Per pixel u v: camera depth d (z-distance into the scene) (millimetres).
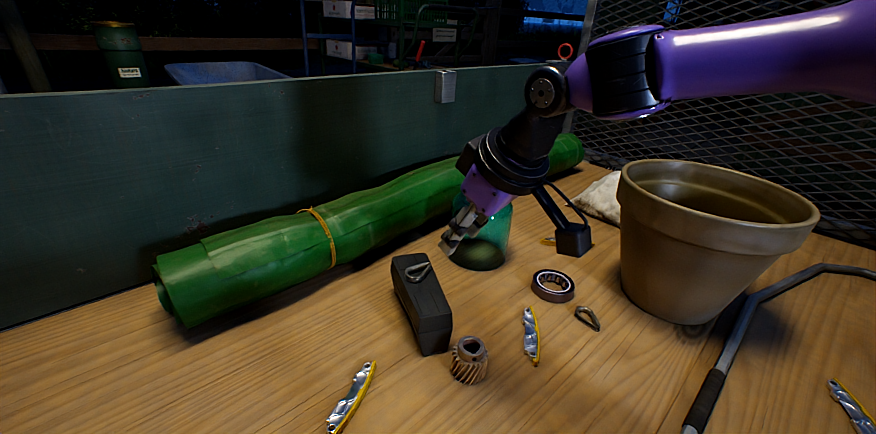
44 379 463
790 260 800
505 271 711
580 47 1219
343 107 755
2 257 498
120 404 438
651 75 230
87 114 501
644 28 226
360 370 497
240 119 632
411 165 941
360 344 537
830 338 599
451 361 500
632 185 563
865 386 521
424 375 496
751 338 587
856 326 628
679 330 594
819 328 617
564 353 541
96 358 492
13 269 509
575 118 1320
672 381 507
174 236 627
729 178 645
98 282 578
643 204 543
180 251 528
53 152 493
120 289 601
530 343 547
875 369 549
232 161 647
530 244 802
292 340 536
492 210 356
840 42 178
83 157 514
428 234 817
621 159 1239
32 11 6983
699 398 469
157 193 588
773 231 466
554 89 271
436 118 940
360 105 780
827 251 843
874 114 2358
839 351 575
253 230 577
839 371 541
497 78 1043
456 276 690
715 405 478
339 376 487
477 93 1010
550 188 1078
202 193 633
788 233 469
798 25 188
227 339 531
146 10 8056
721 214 656
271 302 602
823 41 181
